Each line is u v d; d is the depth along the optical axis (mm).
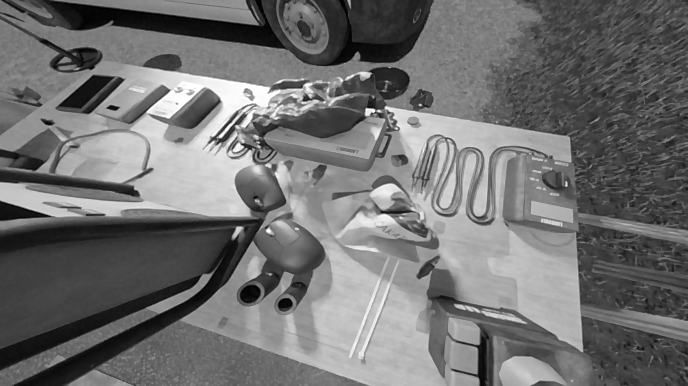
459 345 160
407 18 1103
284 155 313
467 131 324
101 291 125
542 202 234
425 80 1461
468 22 1759
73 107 354
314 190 286
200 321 222
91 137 339
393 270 238
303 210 274
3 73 1625
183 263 181
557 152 303
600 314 334
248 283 203
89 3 1475
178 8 1313
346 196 281
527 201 235
